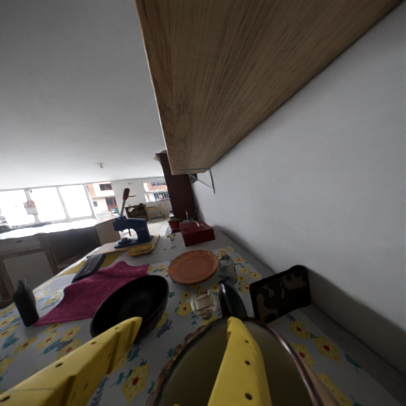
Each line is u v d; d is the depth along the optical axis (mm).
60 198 4026
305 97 157
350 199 138
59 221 4066
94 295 290
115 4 521
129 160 2474
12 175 2519
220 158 443
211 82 132
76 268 442
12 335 221
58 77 778
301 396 95
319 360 145
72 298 288
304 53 114
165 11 78
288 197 214
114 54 694
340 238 156
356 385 125
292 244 230
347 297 163
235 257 387
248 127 241
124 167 2917
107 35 613
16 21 534
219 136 264
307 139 165
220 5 78
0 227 3345
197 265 356
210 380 118
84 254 1264
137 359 166
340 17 91
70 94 903
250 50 106
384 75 101
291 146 189
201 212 1148
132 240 616
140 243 578
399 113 98
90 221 1461
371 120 112
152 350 174
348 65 118
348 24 96
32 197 3876
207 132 241
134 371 155
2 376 166
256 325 103
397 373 129
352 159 129
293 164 192
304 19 90
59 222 4077
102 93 926
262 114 203
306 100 156
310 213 184
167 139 249
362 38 107
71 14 533
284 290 197
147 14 78
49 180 3272
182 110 170
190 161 433
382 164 112
